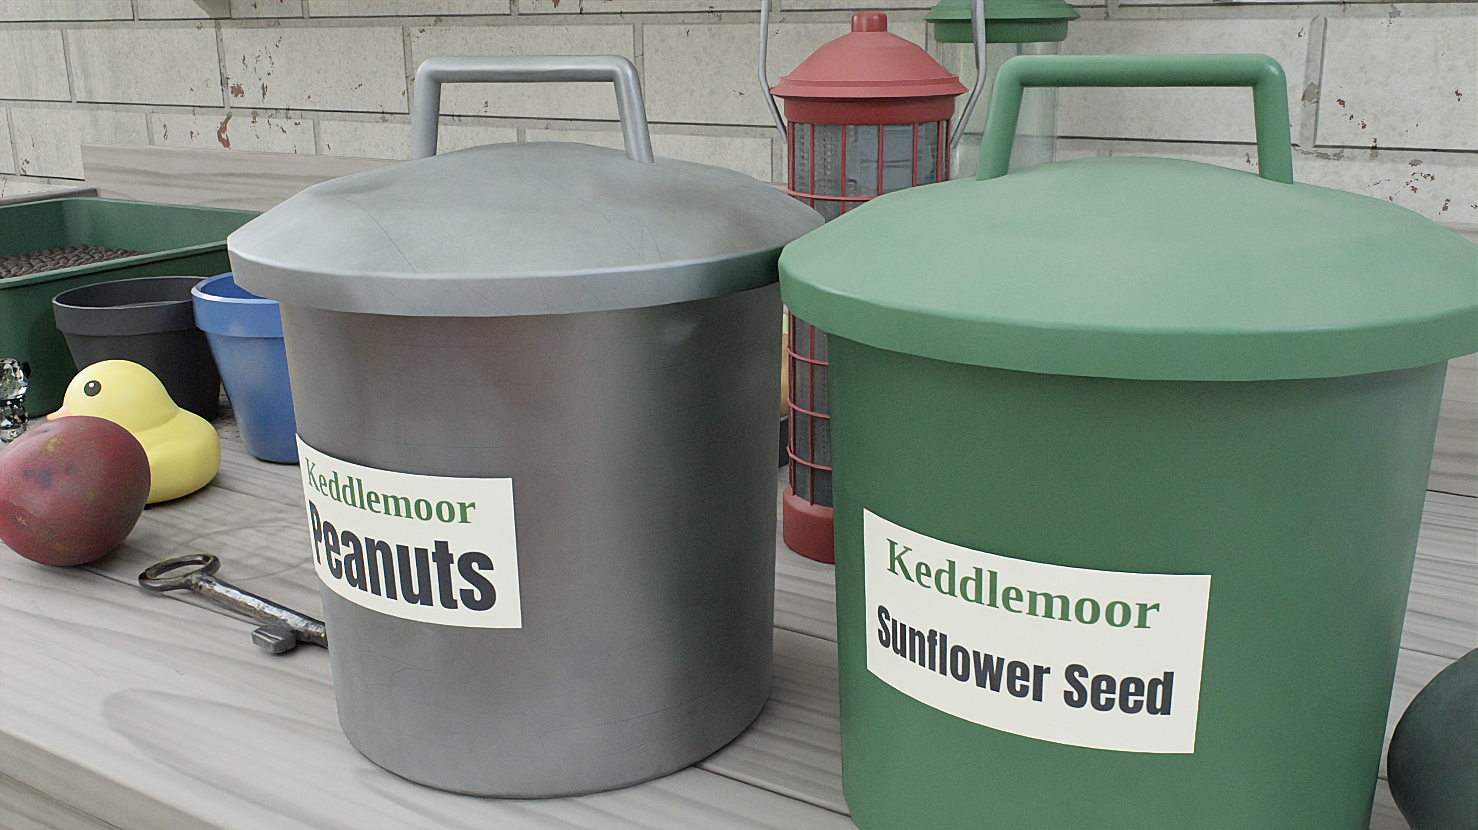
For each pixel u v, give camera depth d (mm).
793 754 492
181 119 1276
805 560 666
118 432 659
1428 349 328
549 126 1050
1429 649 565
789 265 398
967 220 370
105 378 735
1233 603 351
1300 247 338
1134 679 357
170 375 864
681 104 983
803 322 683
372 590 455
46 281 903
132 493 651
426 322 415
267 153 1178
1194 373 319
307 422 459
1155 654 354
